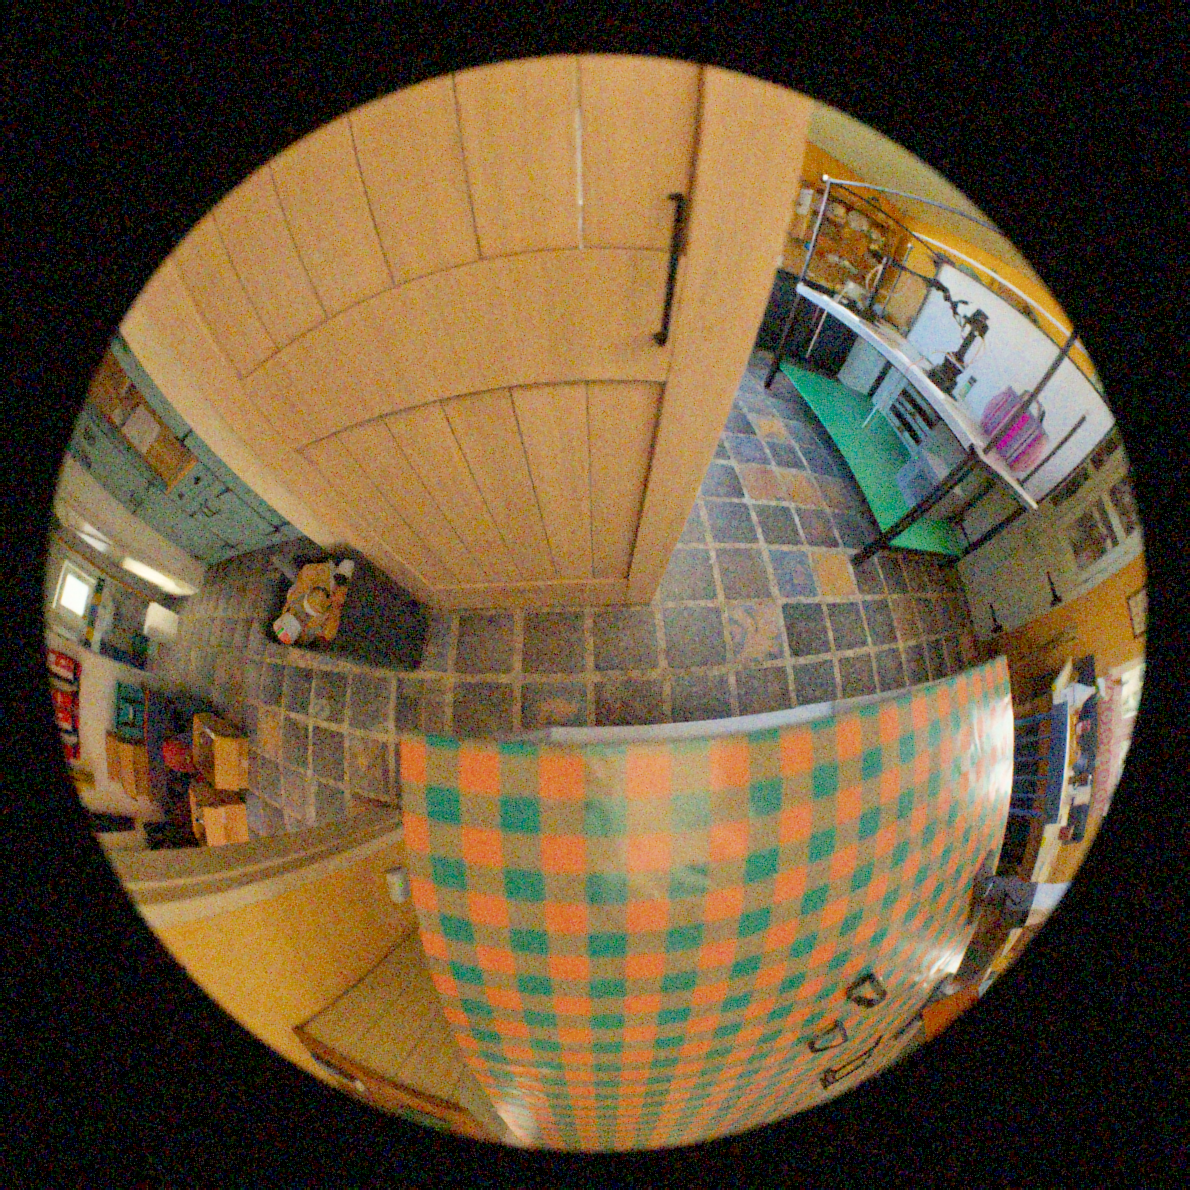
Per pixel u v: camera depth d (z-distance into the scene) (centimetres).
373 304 18.1
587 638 110.7
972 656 99.8
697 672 105.8
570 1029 10.4
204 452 50.3
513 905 17.5
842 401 141.9
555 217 13.9
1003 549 77.4
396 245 12.6
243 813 69.0
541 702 102.5
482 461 48.1
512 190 10.1
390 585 101.5
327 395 27.3
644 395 37.4
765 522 128.6
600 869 19.0
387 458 43.5
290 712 96.6
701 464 49.0
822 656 106.3
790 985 10.9
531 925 16.7
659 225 14.7
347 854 44.6
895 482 114.9
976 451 40.4
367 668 105.9
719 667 106.2
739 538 125.2
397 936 44.7
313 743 92.4
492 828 20.2
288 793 81.6
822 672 103.7
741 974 13.0
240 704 94.7
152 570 68.6
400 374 28.6
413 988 26.4
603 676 105.8
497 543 73.9
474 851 19.3
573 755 22.6
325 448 37.2
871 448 124.1
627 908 17.5
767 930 15.2
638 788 21.6
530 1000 12.5
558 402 38.3
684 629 111.2
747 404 164.0
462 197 9.6
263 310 10.6
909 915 11.0
